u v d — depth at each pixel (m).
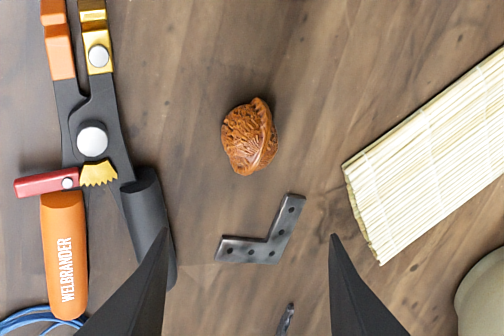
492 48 0.384
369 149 0.388
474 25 0.366
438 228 0.484
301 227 0.416
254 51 0.314
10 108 0.280
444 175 0.431
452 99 0.385
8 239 0.324
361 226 0.436
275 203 0.390
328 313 0.496
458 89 0.383
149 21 0.281
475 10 0.359
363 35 0.336
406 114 0.389
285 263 0.433
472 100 0.389
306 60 0.331
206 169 0.349
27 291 0.351
